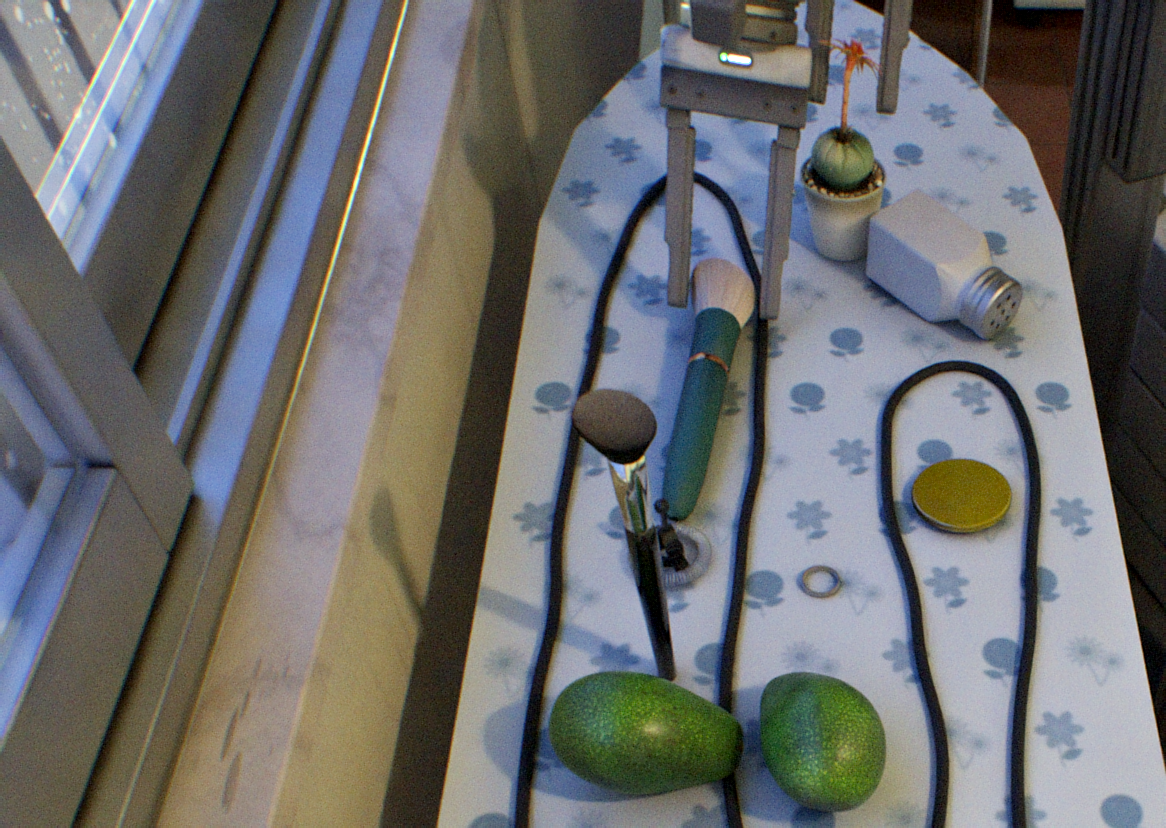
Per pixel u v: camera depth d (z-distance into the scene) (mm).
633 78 1026
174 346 663
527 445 797
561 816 652
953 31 2812
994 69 2738
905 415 831
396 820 723
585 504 772
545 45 1187
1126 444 1578
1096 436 829
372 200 772
